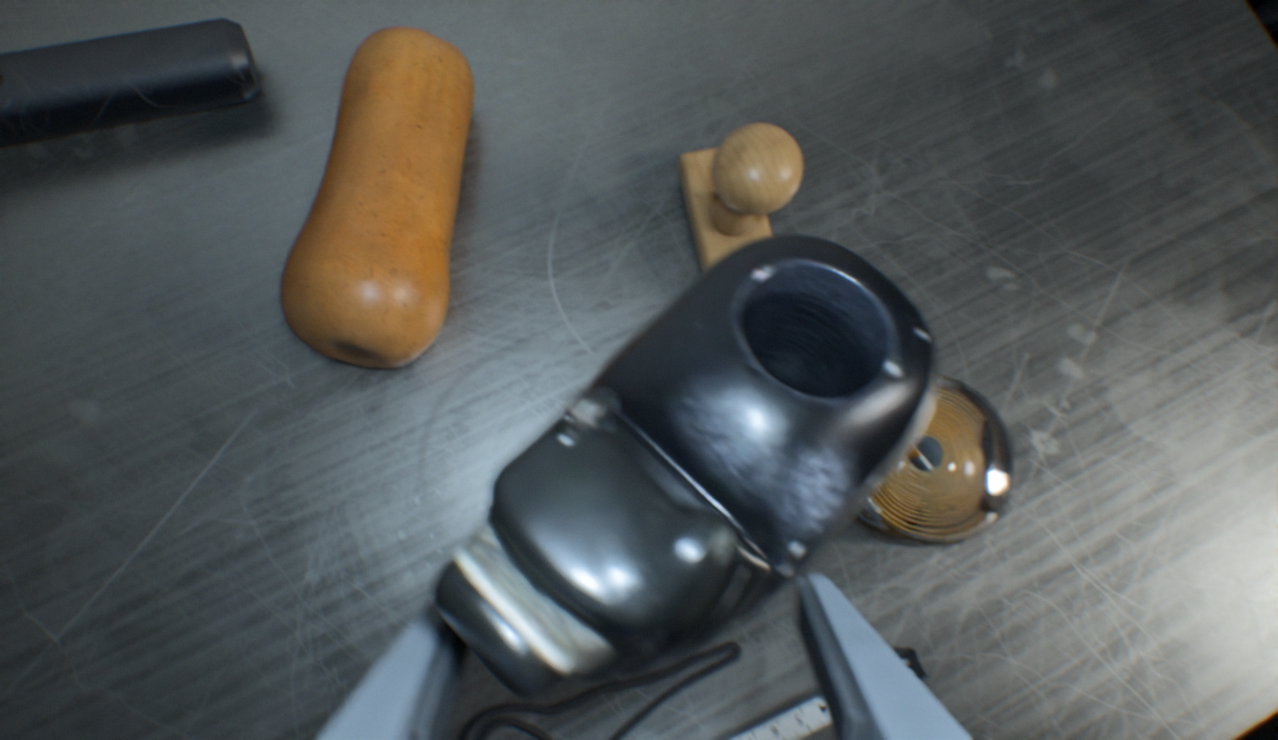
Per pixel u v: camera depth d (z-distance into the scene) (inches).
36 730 12.15
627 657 4.76
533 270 14.28
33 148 13.86
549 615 4.00
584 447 4.29
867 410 5.21
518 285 14.20
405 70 12.79
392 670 4.35
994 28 16.15
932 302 14.87
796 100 15.42
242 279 13.76
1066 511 14.34
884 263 14.94
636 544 4.04
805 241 5.80
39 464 12.88
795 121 15.33
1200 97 16.30
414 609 12.99
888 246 15.01
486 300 14.09
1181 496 14.60
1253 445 14.92
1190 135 16.10
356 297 11.63
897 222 15.12
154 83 13.09
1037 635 13.86
